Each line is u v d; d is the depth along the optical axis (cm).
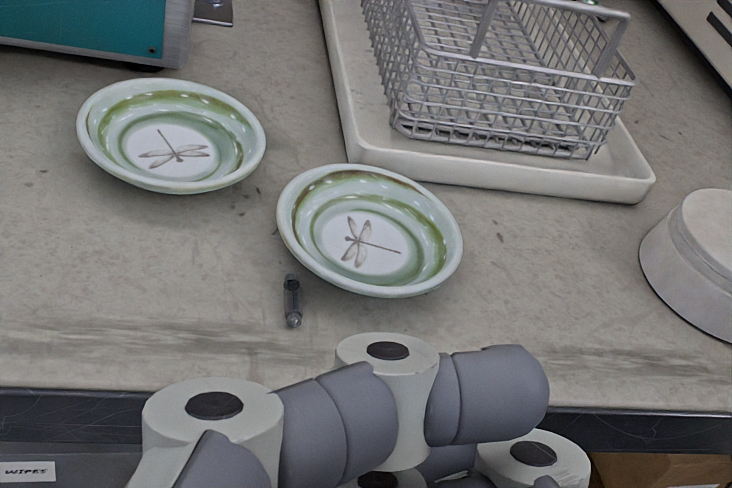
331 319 37.1
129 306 34.7
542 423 37.1
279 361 34.6
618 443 39.4
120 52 45.4
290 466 13.1
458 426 15.7
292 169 44.8
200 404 12.9
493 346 16.8
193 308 35.5
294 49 54.7
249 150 42.2
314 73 53.0
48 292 34.2
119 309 34.5
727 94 66.9
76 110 43.9
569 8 42.8
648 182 49.2
